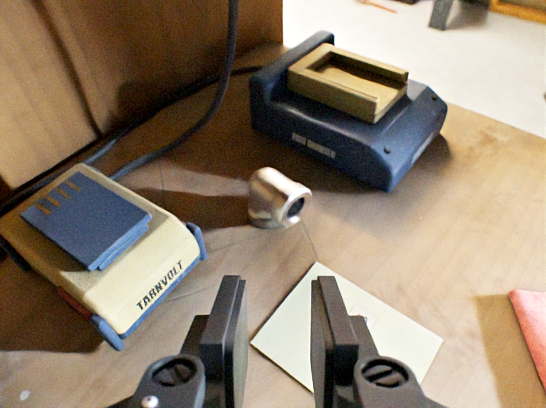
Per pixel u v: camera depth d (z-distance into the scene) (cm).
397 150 31.2
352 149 31.3
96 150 36.6
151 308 24.7
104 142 38.3
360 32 226.7
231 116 40.7
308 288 26.9
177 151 37.2
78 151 37.5
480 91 183.6
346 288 26.9
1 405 22.3
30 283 27.8
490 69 196.9
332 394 8.7
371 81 34.4
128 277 23.1
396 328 24.9
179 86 44.0
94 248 22.5
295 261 28.5
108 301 22.2
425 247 29.1
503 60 203.0
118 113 39.2
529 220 30.5
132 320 23.4
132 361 24.0
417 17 239.2
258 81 33.6
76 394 22.7
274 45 50.8
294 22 237.7
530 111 172.5
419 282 27.1
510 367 23.0
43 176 35.7
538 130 163.4
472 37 220.7
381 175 31.0
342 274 27.7
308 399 22.3
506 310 25.5
